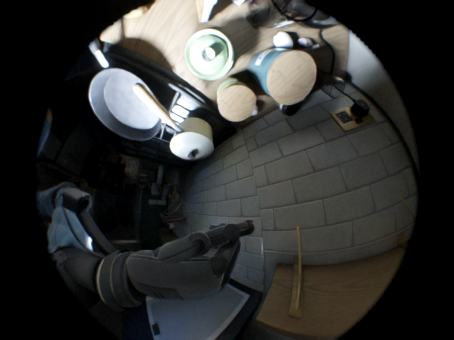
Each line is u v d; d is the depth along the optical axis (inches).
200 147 10.79
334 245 3.17
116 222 72.43
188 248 2.09
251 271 8.26
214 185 17.12
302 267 4.42
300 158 7.33
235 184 13.38
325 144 5.24
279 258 6.84
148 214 41.53
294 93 3.45
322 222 4.76
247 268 8.85
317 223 5.10
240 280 8.77
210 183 18.07
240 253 10.30
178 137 8.64
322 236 4.36
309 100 5.89
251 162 11.96
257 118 11.81
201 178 21.21
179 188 34.17
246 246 9.98
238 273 9.44
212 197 16.89
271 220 8.65
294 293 2.17
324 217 4.76
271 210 8.93
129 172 14.14
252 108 6.20
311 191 6.18
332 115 4.04
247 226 3.05
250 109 6.32
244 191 12.04
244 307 3.96
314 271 3.18
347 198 3.36
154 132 8.95
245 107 6.12
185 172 31.02
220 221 14.33
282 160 8.86
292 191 7.64
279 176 8.94
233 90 4.53
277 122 9.57
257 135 11.73
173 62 2.92
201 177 21.29
